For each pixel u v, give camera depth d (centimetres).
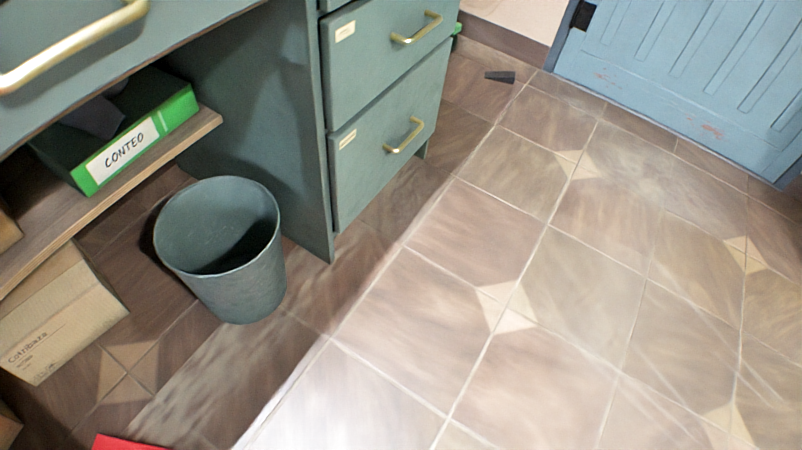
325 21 49.2
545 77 151.8
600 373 86.5
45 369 69.8
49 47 23.3
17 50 21.3
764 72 113.6
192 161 97.5
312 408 76.0
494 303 93.6
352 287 91.8
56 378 71.7
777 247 115.6
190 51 65.3
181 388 74.8
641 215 115.7
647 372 87.7
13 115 23.1
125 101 64.8
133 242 91.6
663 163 131.1
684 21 118.0
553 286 98.2
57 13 22.6
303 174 72.7
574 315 94.2
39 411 67.4
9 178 60.2
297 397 76.9
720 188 127.9
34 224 56.0
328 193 75.2
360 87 63.1
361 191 84.1
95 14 25.0
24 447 62.8
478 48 158.2
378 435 74.7
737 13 107.7
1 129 22.7
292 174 74.8
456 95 138.2
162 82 68.5
